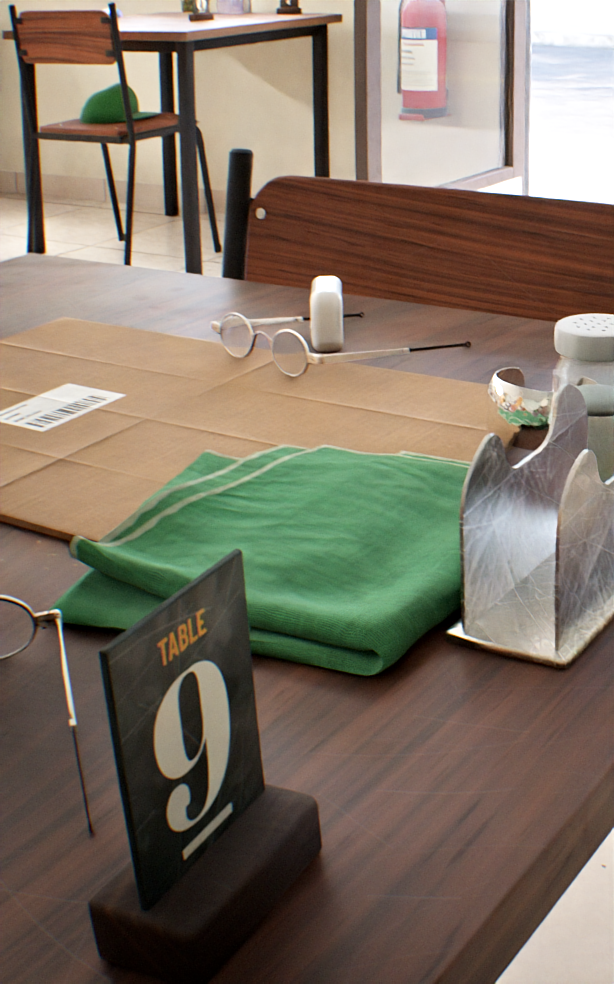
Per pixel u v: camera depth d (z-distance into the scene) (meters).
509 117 4.481
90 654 0.558
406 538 0.658
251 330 0.922
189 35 3.975
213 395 0.862
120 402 0.845
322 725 0.517
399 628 0.562
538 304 1.138
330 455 0.759
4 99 5.492
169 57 4.935
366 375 0.906
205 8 4.424
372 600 0.588
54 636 0.571
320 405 0.849
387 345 0.986
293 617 0.565
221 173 5.110
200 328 1.018
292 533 0.650
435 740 0.511
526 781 0.487
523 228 1.135
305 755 0.497
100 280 1.150
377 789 0.479
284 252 1.221
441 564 0.621
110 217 5.092
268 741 0.505
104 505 0.694
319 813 0.463
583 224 1.116
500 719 0.527
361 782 0.483
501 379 0.813
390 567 0.629
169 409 0.835
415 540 0.657
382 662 0.548
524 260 1.138
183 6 4.794
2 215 5.138
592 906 1.534
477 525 0.581
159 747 0.376
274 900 0.412
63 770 0.477
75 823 0.447
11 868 0.420
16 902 0.404
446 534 0.663
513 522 0.614
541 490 0.637
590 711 0.534
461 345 0.979
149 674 0.369
